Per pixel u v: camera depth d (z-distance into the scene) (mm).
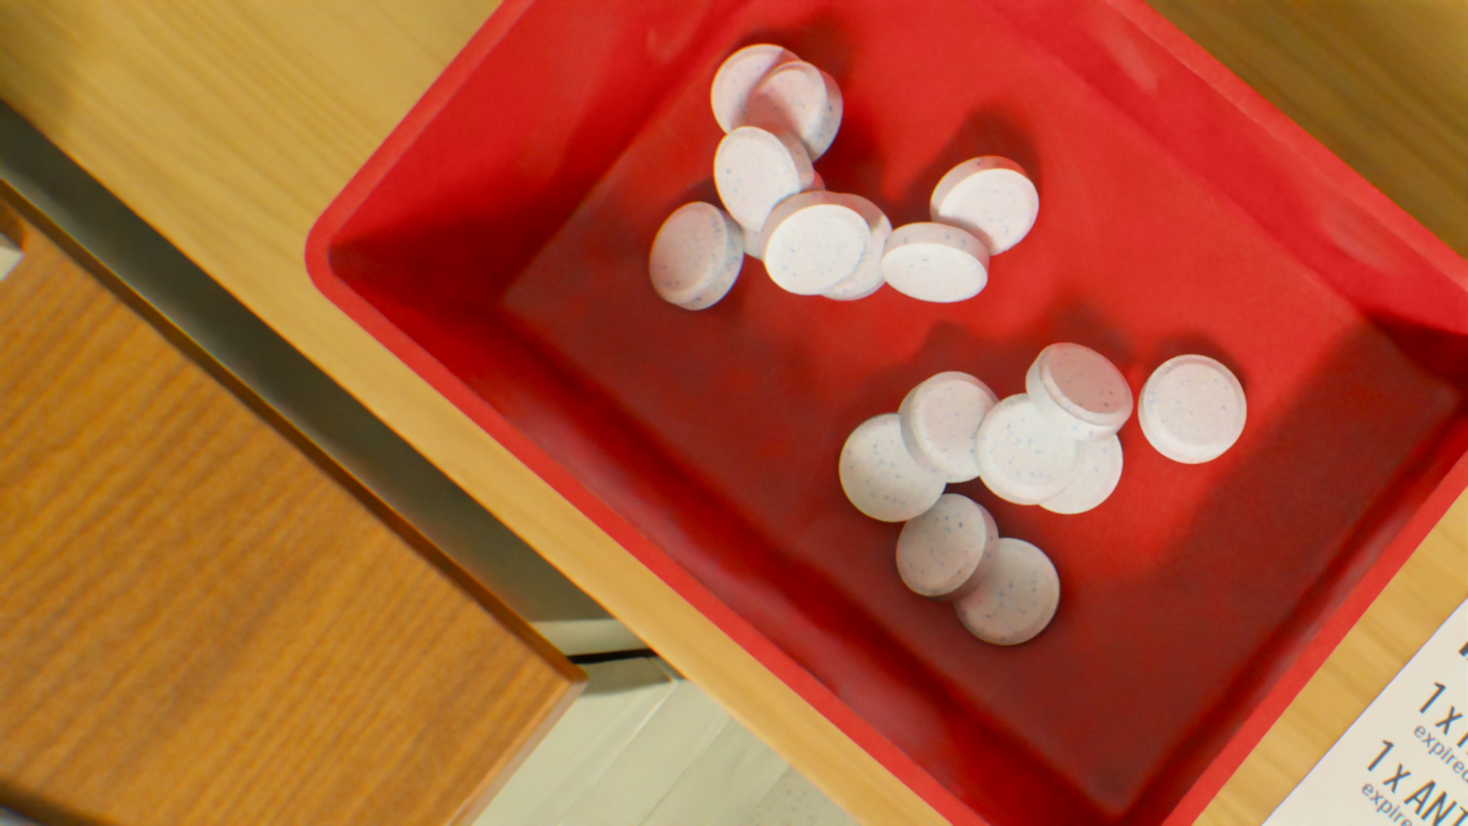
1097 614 773
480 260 752
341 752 751
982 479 744
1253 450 776
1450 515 777
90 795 751
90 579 757
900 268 757
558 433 686
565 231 785
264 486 758
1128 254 782
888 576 775
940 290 768
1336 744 770
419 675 753
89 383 762
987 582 762
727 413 780
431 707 752
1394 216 654
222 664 754
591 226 786
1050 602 762
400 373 786
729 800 1388
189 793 751
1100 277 782
